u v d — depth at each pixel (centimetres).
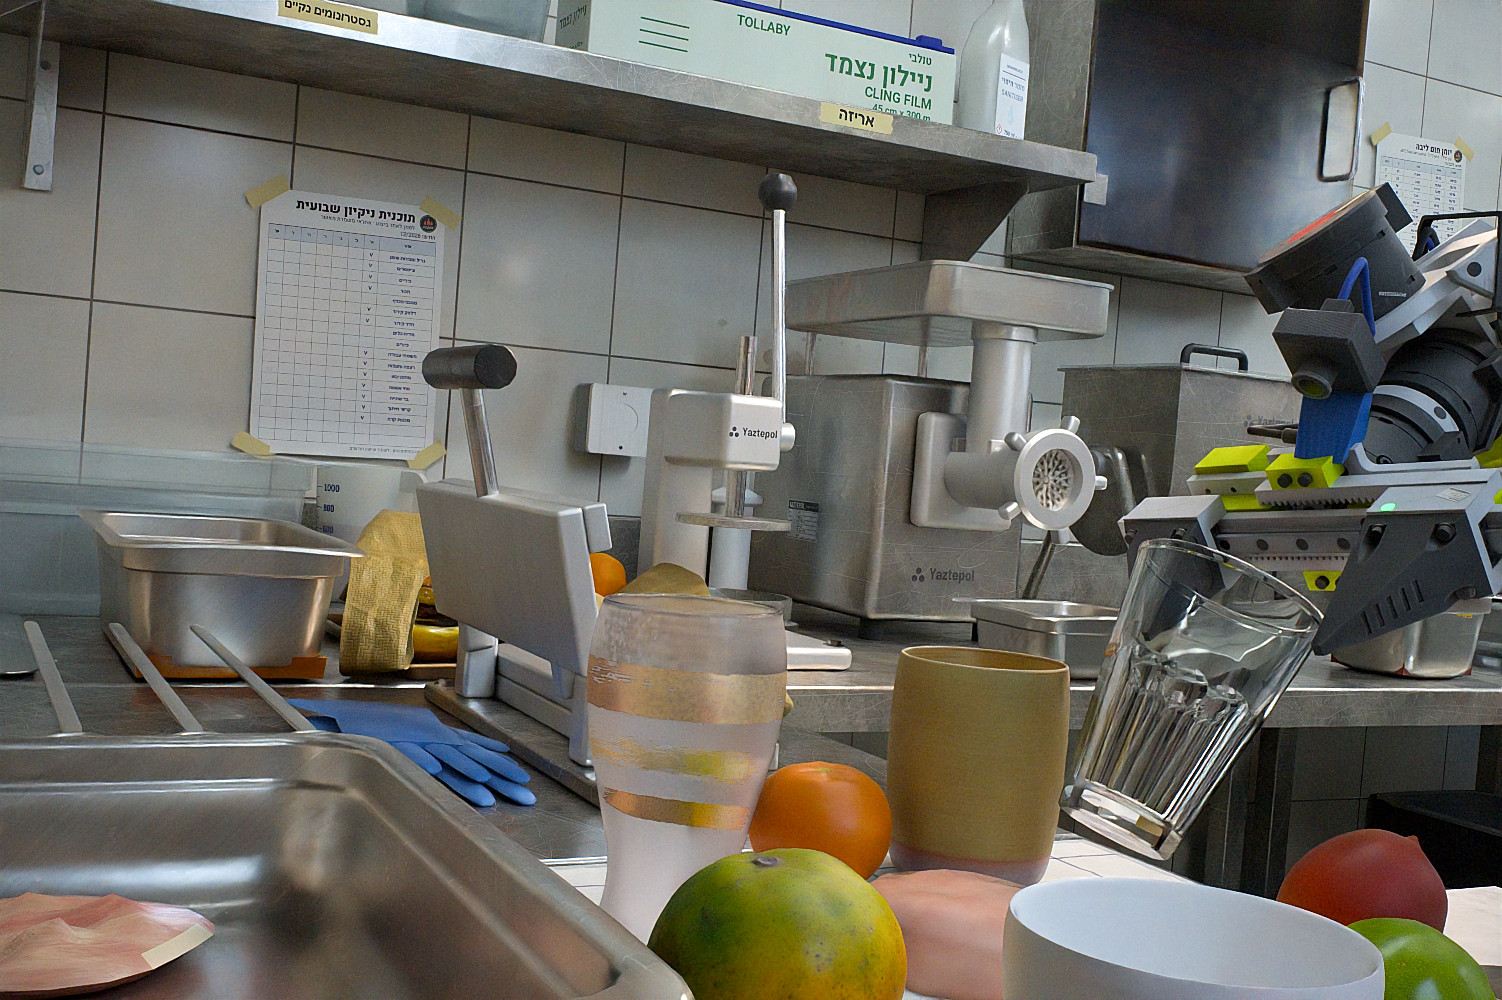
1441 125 263.3
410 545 128.6
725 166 203.8
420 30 158.3
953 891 61.1
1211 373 189.8
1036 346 228.2
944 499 170.0
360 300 182.9
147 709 99.8
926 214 216.8
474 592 99.5
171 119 172.9
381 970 53.2
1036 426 229.1
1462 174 265.5
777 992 45.1
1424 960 48.3
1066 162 195.9
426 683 111.7
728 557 183.1
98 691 104.7
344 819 60.9
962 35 219.0
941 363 220.9
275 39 158.2
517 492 94.6
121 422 172.6
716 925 46.3
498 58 162.1
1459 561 61.6
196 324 175.5
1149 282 237.0
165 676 109.9
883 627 173.0
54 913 53.8
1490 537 61.9
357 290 182.7
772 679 54.1
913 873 63.6
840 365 213.5
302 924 59.0
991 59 199.2
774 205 154.0
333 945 56.6
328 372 181.7
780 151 195.1
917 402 171.0
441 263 186.9
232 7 150.0
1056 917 48.2
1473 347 73.9
